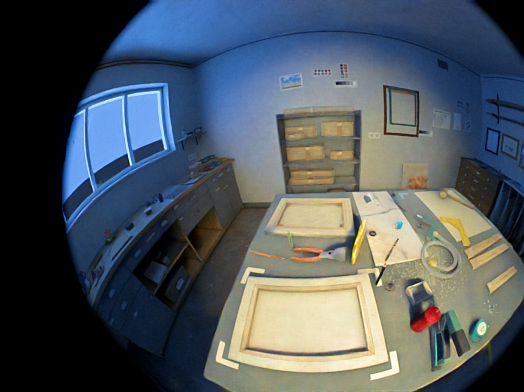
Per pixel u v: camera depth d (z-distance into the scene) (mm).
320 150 2000
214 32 868
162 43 498
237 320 310
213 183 1754
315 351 252
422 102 1658
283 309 372
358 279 433
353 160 1952
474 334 114
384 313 328
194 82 1604
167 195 1173
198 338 665
